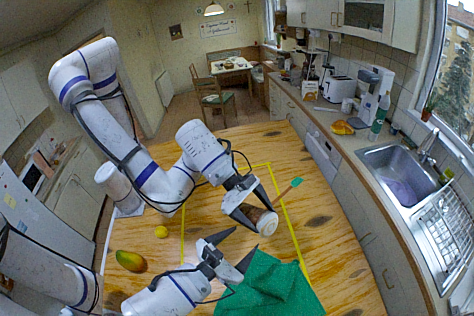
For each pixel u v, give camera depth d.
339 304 0.463
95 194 1.597
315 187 0.881
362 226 0.758
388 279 0.523
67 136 1.624
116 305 0.473
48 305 0.605
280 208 0.818
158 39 3.121
